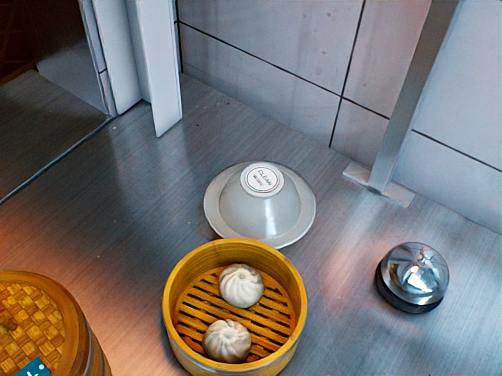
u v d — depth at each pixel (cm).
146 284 59.0
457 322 57.3
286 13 65.8
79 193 67.1
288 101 76.3
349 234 64.4
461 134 61.6
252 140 74.5
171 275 52.7
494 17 50.5
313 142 74.7
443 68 57.4
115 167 70.2
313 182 69.8
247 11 69.6
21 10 71.5
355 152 74.7
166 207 66.1
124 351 53.8
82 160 70.8
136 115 77.0
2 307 41.4
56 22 67.8
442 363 54.2
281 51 70.6
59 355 39.3
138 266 60.4
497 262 62.6
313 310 57.6
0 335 39.8
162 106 70.5
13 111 76.0
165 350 54.1
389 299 58.1
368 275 60.8
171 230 63.9
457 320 57.5
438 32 48.9
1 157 70.1
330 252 62.6
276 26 68.3
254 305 56.5
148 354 53.7
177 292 55.3
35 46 76.0
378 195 68.7
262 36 71.0
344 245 63.4
